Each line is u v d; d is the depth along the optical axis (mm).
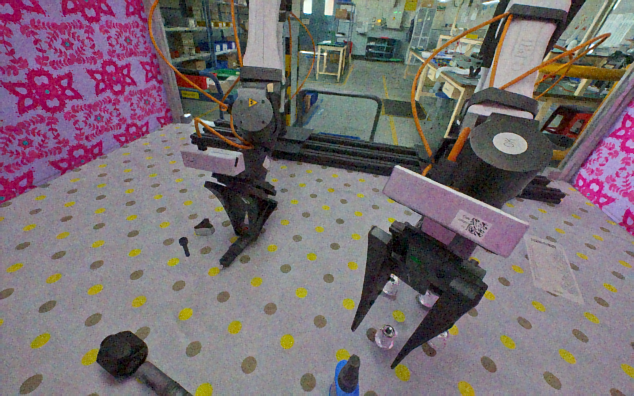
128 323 331
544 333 357
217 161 326
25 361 289
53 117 564
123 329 324
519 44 304
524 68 294
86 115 631
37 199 521
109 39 652
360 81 6258
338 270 424
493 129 210
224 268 412
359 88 5580
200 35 4922
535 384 304
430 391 291
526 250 493
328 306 369
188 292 373
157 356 302
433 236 210
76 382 276
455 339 342
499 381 304
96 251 423
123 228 470
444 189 173
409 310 372
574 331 363
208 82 1611
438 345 317
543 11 303
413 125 3722
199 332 327
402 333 344
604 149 652
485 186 210
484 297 399
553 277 441
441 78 3837
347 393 232
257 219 434
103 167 639
